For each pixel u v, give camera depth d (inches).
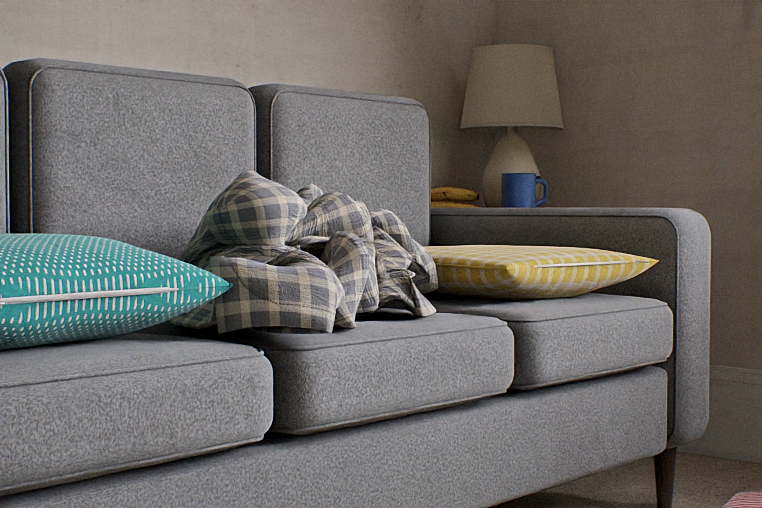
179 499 55.63
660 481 95.36
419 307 69.74
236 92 86.63
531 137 128.92
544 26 127.43
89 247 54.84
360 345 63.49
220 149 85.08
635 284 92.72
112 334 56.41
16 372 48.99
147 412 52.62
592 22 123.67
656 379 89.55
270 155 89.71
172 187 82.31
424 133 102.48
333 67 112.55
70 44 90.93
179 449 54.35
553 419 79.17
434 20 123.60
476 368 70.65
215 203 69.78
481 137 130.21
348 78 114.13
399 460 67.45
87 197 76.74
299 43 109.12
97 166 77.30
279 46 107.25
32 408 48.31
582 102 124.72
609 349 82.00
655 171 119.56
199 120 83.57
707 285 93.67
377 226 76.46
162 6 97.35
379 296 69.13
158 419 53.09
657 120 119.25
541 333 75.89
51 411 48.96
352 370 62.54
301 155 91.12
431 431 69.54
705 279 93.36
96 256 54.31
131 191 79.66
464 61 127.58
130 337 59.74
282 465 60.57
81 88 76.41
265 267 60.04
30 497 50.12
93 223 77.11
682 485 103.82
